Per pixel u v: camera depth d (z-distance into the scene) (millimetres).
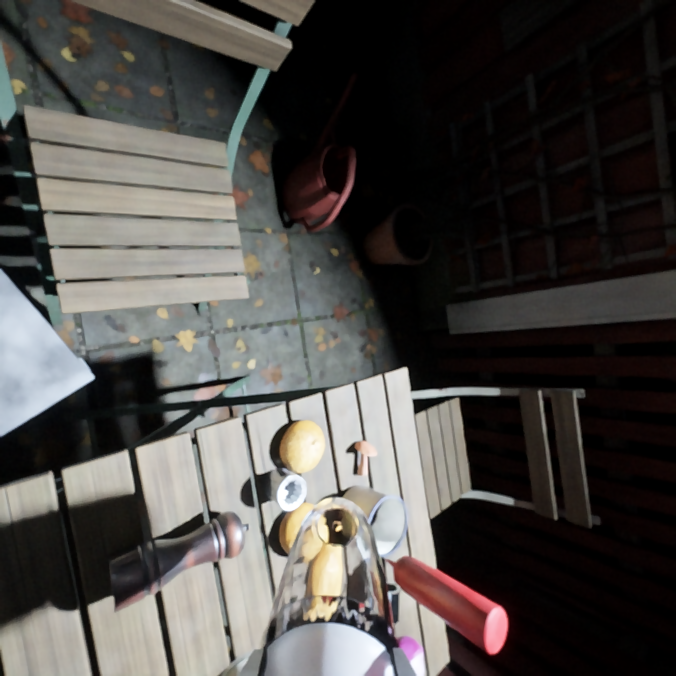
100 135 632
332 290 1500
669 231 1002
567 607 1457
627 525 1238
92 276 618
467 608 479
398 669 189
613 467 1245
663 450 2506
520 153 1318
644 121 1036
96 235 623
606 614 1343
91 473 384
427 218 1371
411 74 1647
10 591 341
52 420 923
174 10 485
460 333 1721
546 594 1535
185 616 432
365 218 1640
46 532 359
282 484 469
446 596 505
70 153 605
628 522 1234
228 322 1219
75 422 952
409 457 684
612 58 1073
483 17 1351
